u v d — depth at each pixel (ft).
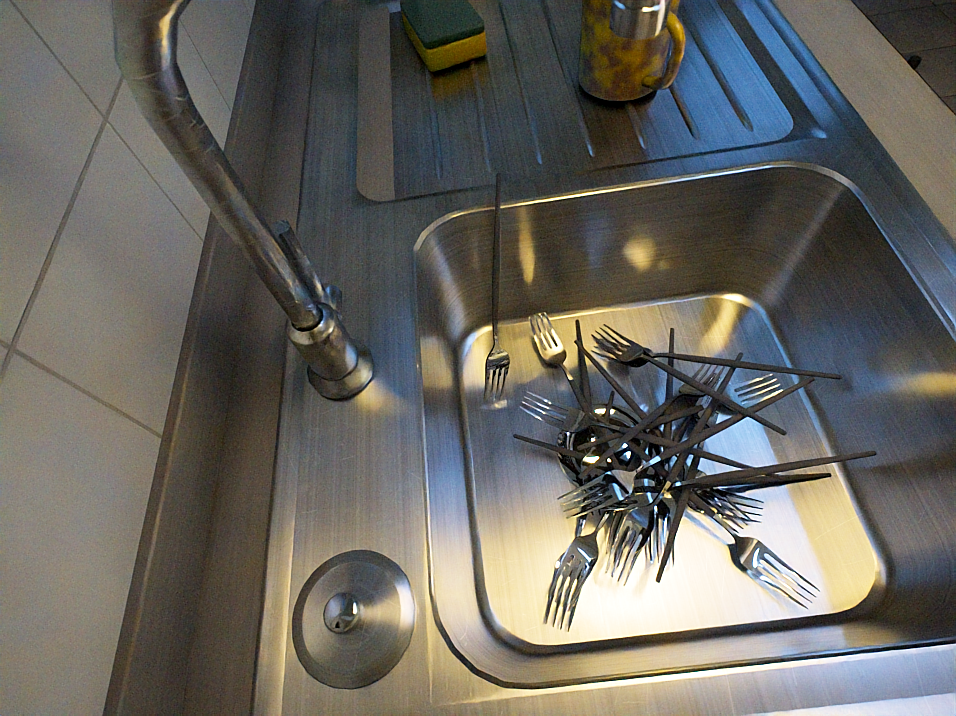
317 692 0.888
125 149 0.998
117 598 0.825
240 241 0.789
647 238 1.563
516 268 1.617
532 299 1.744
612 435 1.430
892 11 6.444
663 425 1.576
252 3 1.765
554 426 1.610
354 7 2.015
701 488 1.452
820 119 1.447
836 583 1.324
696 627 1.308
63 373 0.782
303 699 0.885
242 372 1.238
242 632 0.954
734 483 1.411
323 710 0.874
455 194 1.449
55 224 0.806
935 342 1.141
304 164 1.575
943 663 0.820
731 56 1.659
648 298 1.790
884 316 1.268
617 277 1.693
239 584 0.997
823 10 1.707
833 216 1.395
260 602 0.972
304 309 0.954
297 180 1.560
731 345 1.685
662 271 1.689
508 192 1.432
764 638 1.123
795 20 1.695
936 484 1.173
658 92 1.608
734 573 1.359
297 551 1.009
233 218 0.749
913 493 1.236
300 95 1.775
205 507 1.050
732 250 1.637
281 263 0.857
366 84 1.767
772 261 1.619
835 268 1.413
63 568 0.736
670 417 1.480
